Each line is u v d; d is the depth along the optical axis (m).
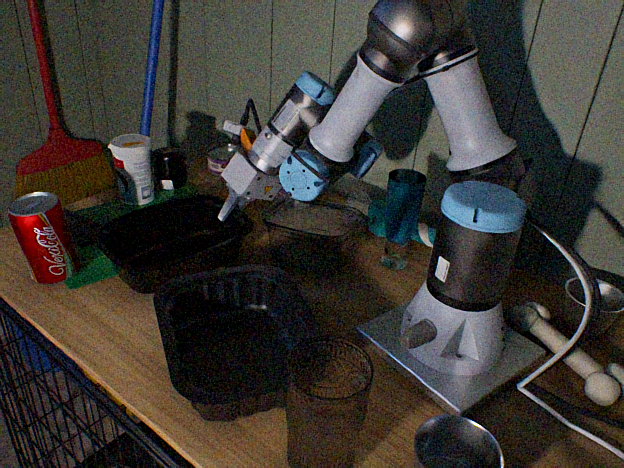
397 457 0.555
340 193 1.105
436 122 0.909
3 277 0.773
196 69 1.255
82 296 0.747
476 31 0.812
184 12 1.211
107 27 1.423
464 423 0.536
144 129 1.191
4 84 1.340
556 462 0.561
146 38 1.333
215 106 1.258
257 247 0.884
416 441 0.521
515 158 0.665
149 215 0.839
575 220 0.818
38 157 1.428
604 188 0.775
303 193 0.680
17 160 1.434
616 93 0.722
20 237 0.715
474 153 0.662
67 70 1.449
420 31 0.542
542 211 0.846
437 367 0.643
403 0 0.539
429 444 0.547
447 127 0.676
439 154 0.927
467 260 0.585
